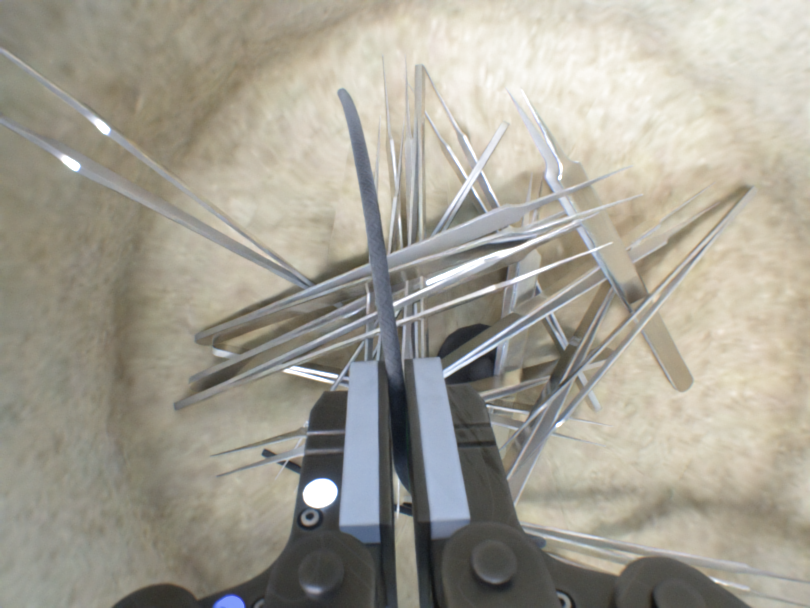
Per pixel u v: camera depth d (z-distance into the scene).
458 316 0.201
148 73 0.116
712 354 0.215
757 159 0.185
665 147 0.200
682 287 0.210
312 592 0.052
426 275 0.160
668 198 0.205
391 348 0.086
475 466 0.074
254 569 0.198
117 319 0.165
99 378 0.154
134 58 0.107
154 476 0.181
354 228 0.193
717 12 0.147
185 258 0.184
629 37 0.177
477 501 0.069
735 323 0.213
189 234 0.183
